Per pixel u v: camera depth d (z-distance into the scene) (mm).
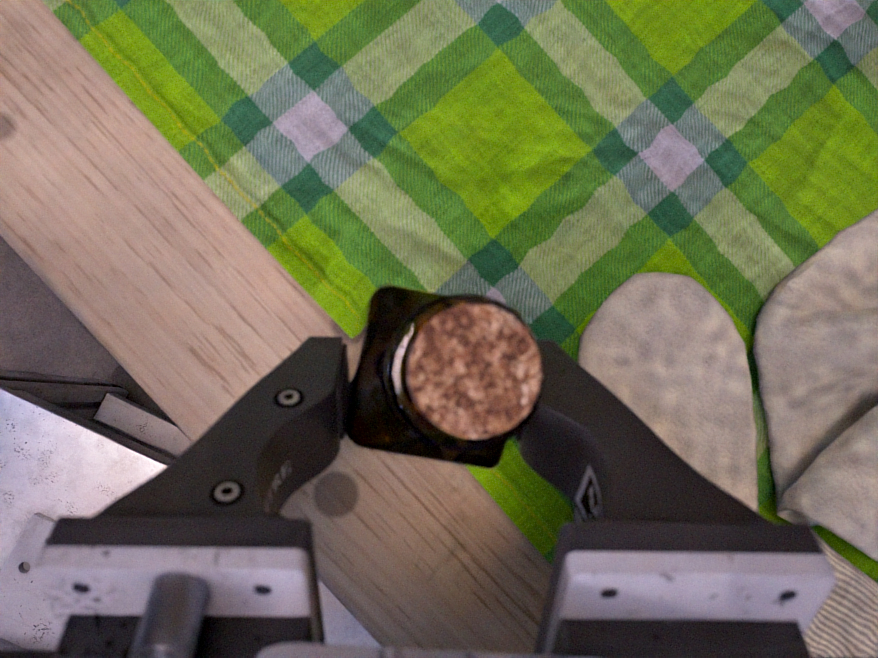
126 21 237
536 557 244
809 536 125
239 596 123
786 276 261
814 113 270
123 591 122
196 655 121
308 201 241
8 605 602
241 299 237
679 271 257
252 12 243
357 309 240
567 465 169
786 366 244
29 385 703
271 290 238
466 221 248
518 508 243
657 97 262
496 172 251
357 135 245
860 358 234
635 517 140
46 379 799
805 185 267
